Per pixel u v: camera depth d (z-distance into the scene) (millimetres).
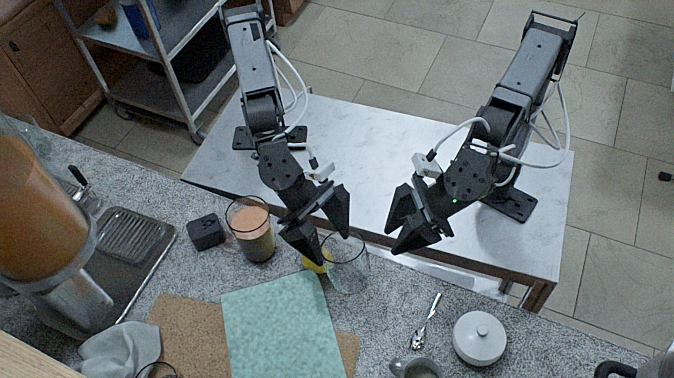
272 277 1120
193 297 1103
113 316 1073
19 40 2162
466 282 1788
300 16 3109
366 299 1079
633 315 1943
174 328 1060
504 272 1129
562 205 1195
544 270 1103
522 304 1216
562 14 2993
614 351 990
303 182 846
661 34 2849
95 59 2563
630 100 2576
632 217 2188
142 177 1300
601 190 2275
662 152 2379
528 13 3014
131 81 2554
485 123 787
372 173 1278
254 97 920
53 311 981
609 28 2900
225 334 1047
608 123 2497
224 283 1118
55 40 2321
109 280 1122
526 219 1168
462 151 741
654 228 2152
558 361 985
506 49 2842
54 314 1008
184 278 1130
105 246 1148
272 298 1087
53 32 2299
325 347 1017
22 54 2195
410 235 857
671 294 1982
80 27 2255
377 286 1095
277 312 1066
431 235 841
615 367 593
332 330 1036
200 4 2305
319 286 1091
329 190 890
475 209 1202
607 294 1997
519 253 1130
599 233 2152
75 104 2537
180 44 2132
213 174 1302
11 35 2123
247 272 1130
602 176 2319
